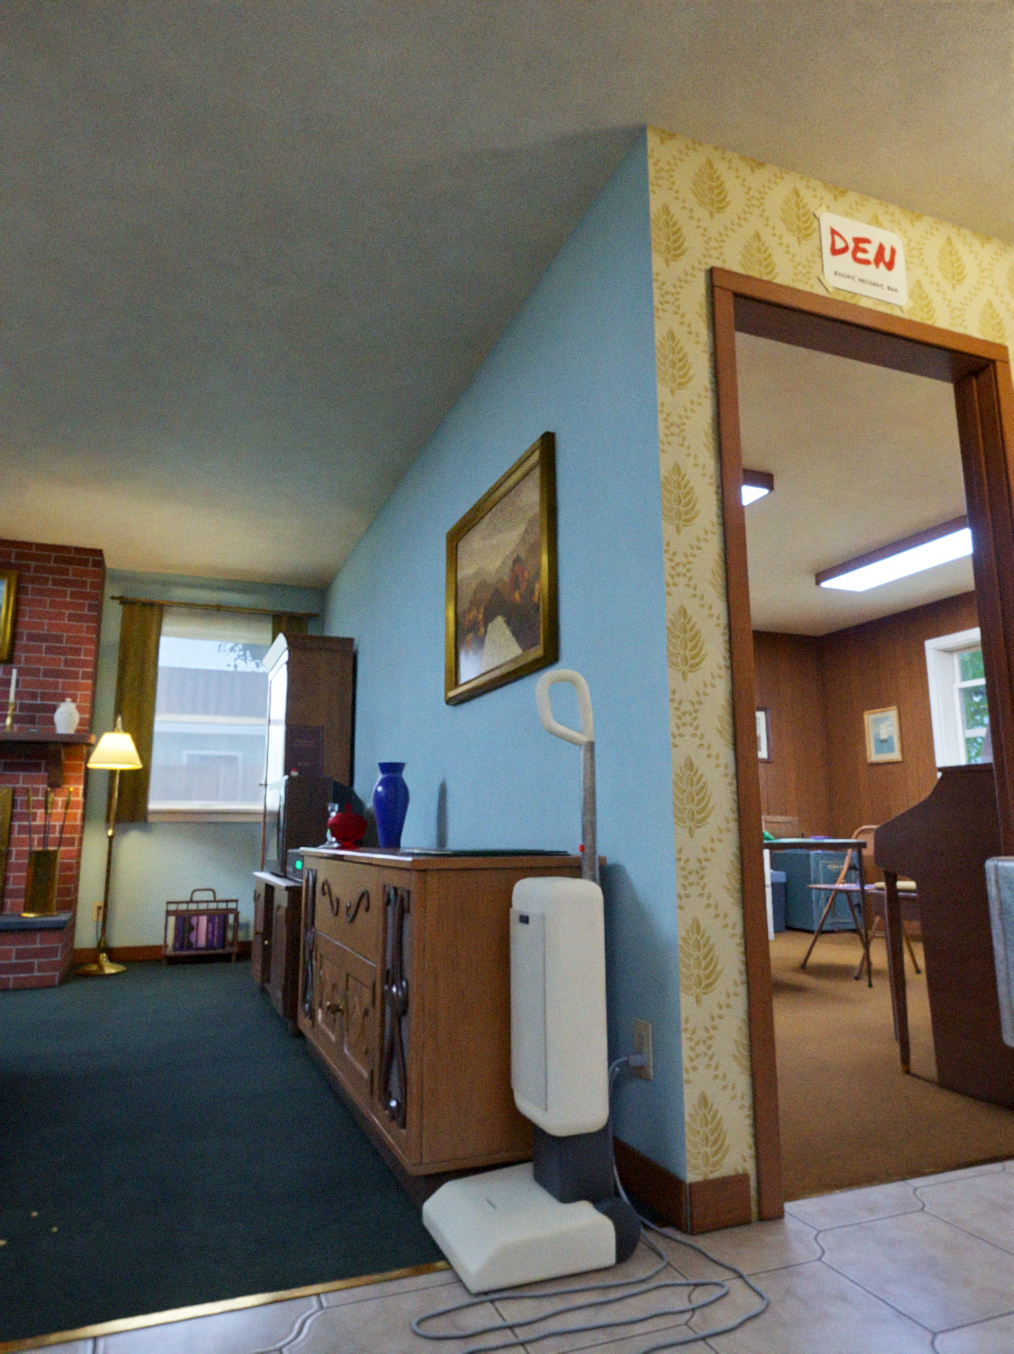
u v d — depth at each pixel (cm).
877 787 694.5
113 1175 196.7
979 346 241.4
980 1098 250.7
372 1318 138.3
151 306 285.8
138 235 251.9
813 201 229.4
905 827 282.0
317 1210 178.1
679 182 213.4
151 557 544.6
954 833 264.6
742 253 216.9
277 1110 242.7
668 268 207.3
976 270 248.8
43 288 276.2
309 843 391.9
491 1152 181.0
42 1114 239.9
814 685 757.7
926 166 226.8
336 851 261.5
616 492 215.1
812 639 765.8
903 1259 156.9
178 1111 242.1
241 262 264.0
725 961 180.5
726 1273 152.1
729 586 196.0
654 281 205.1
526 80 200.5
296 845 389.7
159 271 268.1
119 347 309.8
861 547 529.8
